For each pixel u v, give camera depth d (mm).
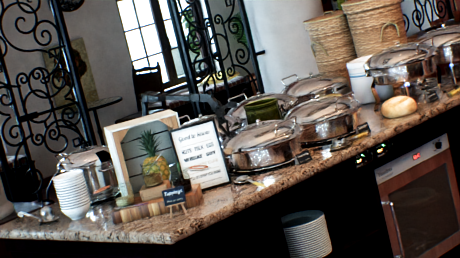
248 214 4723
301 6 10338
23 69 11592
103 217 4968
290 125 5156
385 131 5369
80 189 5039
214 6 13611
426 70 5849
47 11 11848
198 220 4471
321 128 5387
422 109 5693
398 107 5621
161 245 4474
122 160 5070
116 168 5173
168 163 5320
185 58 9808
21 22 11607
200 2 13571
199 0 13573
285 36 10356
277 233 4880
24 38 11622
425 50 5833
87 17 12222
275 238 4869
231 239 4662
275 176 4937
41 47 11768
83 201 5042
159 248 4489
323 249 5094
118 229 4651
